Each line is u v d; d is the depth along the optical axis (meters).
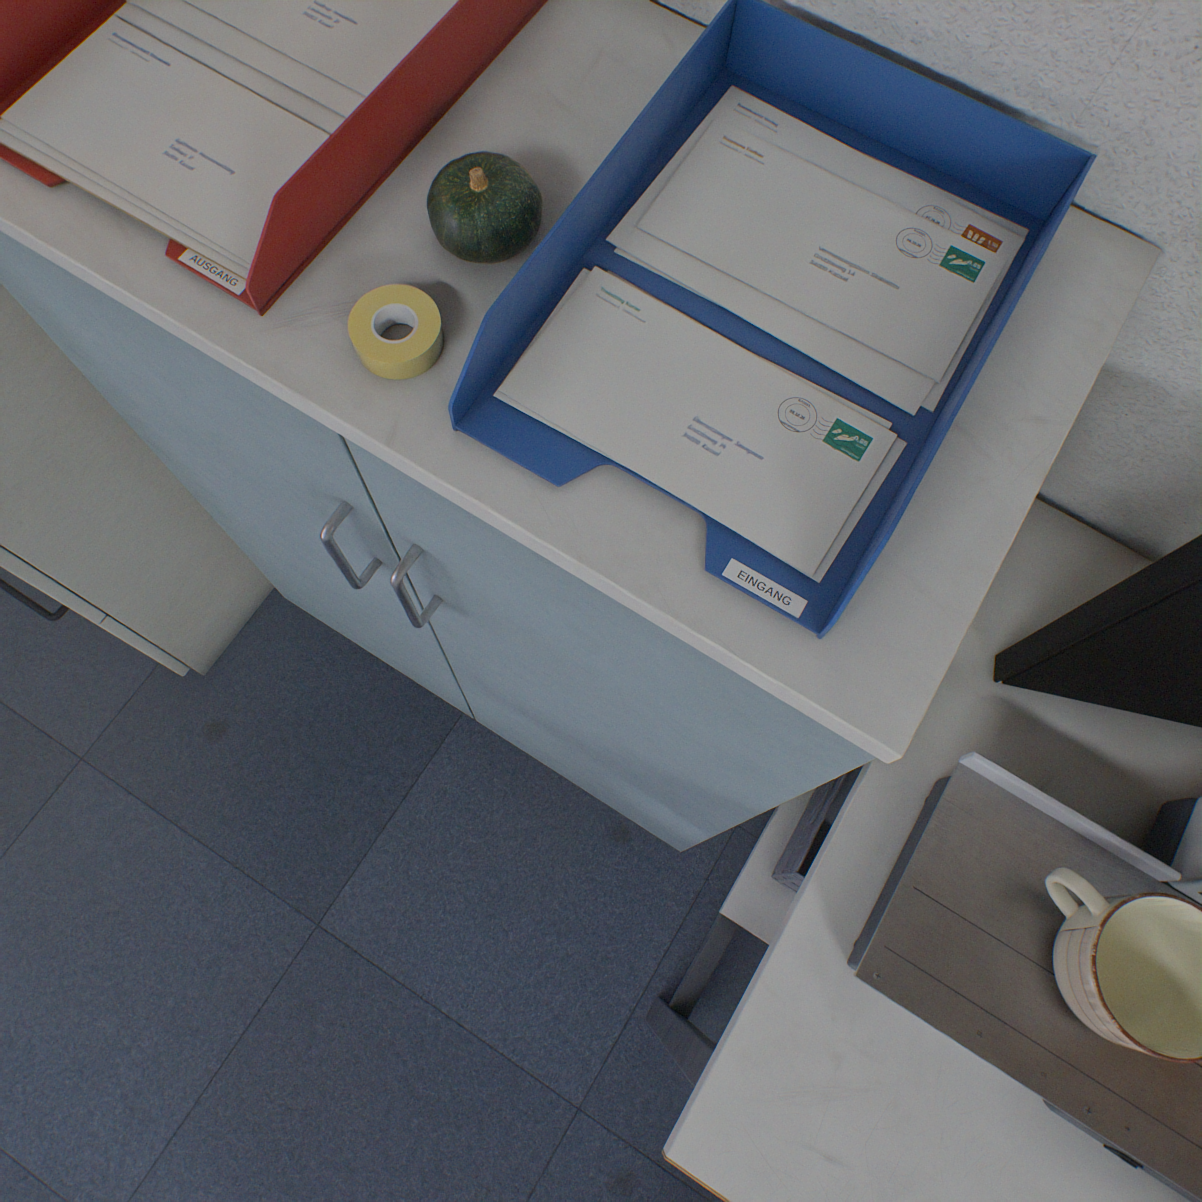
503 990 1.482
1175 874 0.727
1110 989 0.714
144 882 1.520
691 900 1.534
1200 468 0.792
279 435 0.699
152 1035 1.448
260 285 0.577
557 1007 1.476
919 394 0.579
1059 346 0.605
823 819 1.260
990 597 0.889
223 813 1.559
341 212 0.610
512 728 1.362
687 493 0.551
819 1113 0.742
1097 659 0.753
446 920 1.514
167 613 1.419
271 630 1.663
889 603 0.544
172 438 0.948
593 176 0.558
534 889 1.533
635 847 1.559
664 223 0.614
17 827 1.543
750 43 0.637
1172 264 0.652
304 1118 1.417
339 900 1.519
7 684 1.619
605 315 0.590
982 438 0.581
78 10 0.650
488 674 1.079
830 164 0.636
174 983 1.472
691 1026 1.157
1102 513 0.909
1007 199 0.630
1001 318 0.542
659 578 0.545
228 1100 1.422
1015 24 0.578
